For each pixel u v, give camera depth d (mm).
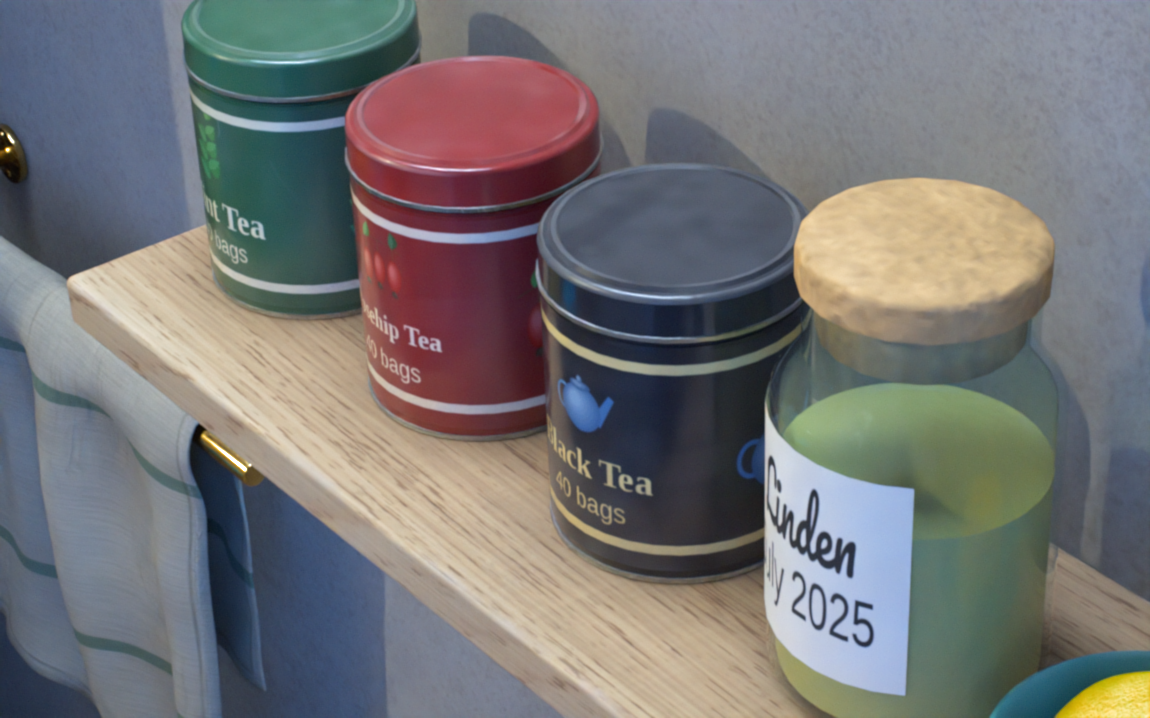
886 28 764
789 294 737
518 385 830
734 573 774
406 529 801
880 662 691
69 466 1207
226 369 882
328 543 1209
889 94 774
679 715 722
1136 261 716
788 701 726
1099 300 733
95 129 1252
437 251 804
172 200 1211
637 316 725
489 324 816
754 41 817
